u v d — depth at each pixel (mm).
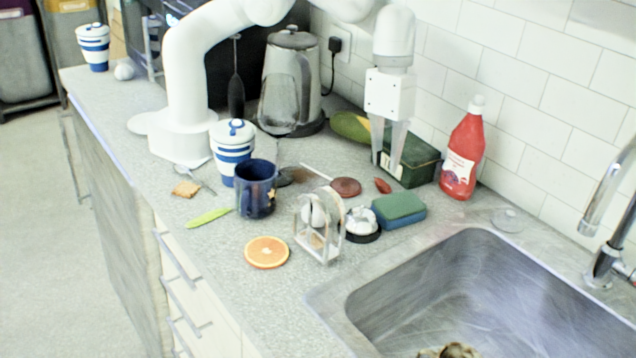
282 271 837
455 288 1047
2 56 2744
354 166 1120
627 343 797
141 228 1180
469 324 984
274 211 968
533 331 941
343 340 725
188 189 995
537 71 915
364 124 1175
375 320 905
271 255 857
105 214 1506
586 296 838
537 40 897
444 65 1086
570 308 867
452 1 1020
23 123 2910
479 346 941
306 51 1120
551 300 894
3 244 2080
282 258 854
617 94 811
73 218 2252
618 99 812
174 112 1045
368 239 908
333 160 1134
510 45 944
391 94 928
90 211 2302
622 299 831
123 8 1415
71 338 1729
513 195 1040
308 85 1081
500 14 941
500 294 984
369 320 891
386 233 937
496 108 1011
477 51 1007
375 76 949
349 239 907
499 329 978
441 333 961
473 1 980
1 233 2134
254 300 781
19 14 2691
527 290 931
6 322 1759
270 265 838
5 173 2493
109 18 3067
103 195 1435
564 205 950
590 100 851
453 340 949
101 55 1403
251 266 842
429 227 955
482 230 974
